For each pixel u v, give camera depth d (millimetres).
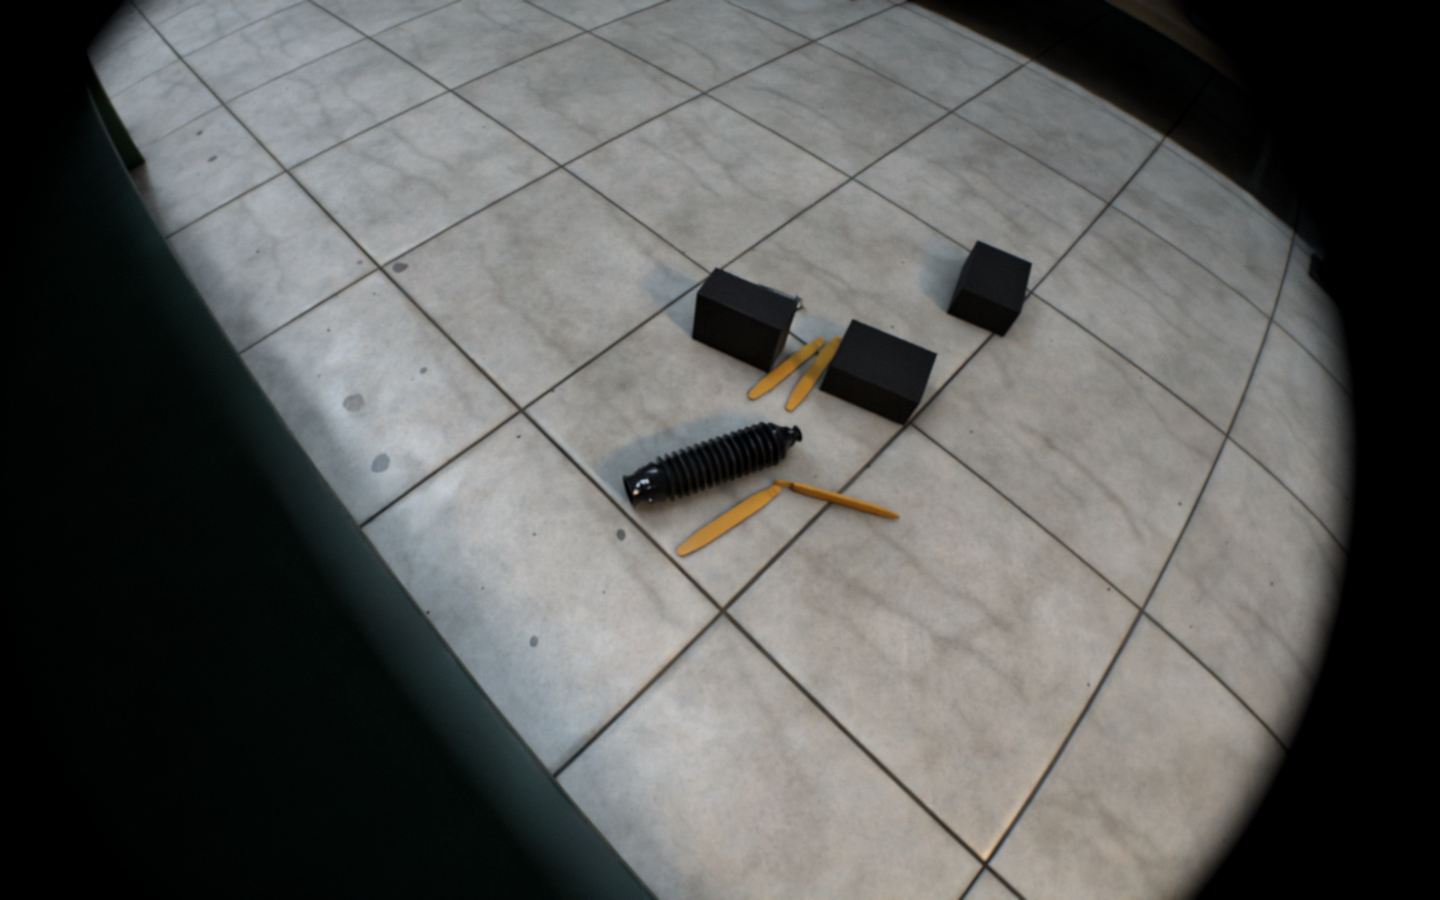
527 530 586
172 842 293
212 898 281
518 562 570
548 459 625
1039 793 475
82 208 559
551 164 864
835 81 1002
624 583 562
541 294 737
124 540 381
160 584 367
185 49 1083
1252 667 523
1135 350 721
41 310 486
